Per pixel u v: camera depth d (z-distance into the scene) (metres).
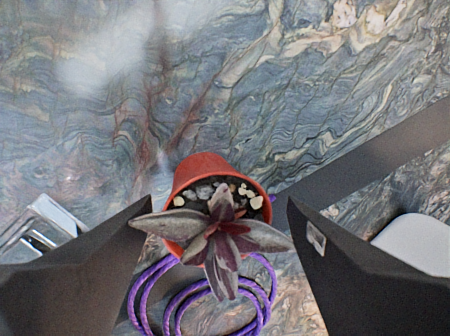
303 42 0.141
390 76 0.156
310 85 0.151
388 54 0.150
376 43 0.147
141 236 0.112
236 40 0.135
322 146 0.168
